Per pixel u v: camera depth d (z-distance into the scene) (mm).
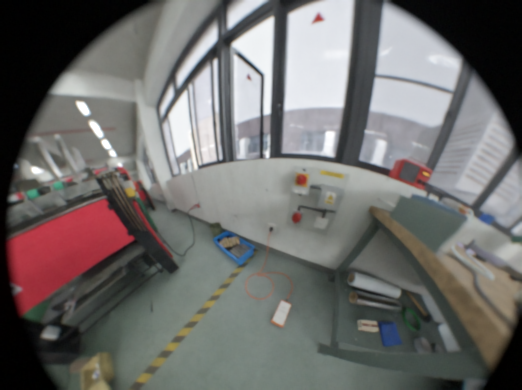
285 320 586
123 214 327
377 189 383
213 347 395
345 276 696
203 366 289
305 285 828
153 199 4881
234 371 300
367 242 497
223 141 831
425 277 111
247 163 688
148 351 237
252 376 288
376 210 374
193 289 718
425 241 118
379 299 409
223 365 319
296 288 807
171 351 298
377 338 284
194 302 625
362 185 421
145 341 275
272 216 878
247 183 800
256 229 1078
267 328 538
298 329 527
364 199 453
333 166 451
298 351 407
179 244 1202
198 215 1684
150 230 573
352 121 344
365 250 602
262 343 454
